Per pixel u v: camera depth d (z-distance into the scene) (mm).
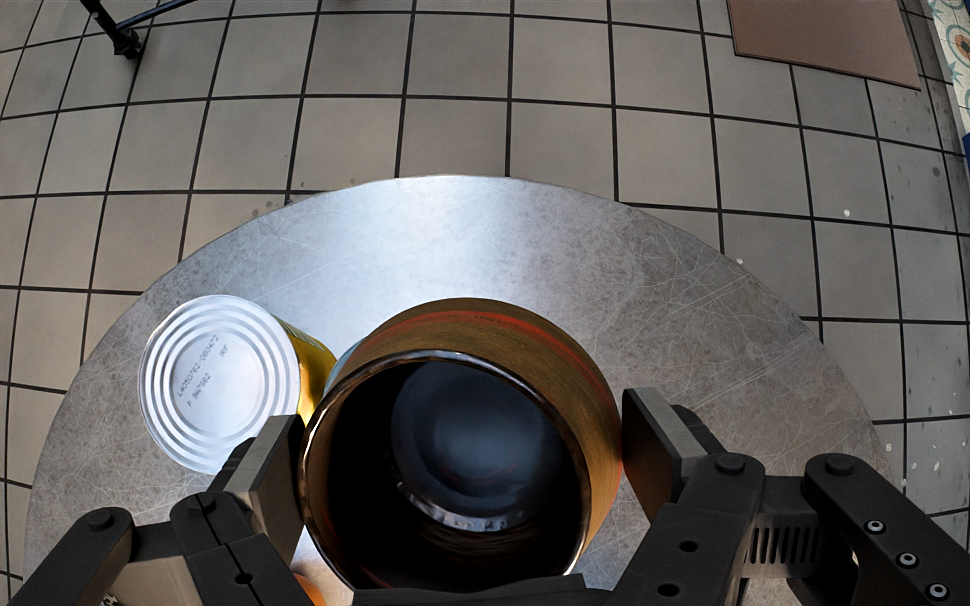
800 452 353
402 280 363
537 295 365
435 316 140
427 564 155
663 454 114
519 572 145
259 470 111
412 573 144
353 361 132
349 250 365
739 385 360
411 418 170
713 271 373
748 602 334
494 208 374
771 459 352
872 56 1243
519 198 376
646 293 368
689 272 372
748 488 94
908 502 82
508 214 374
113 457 332
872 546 75
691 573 69
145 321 350
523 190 377
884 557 72
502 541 162
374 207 371
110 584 79
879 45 1252
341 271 362
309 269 362
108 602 86
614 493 145
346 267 363
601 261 371
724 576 67
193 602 92
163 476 332
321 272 362
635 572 70
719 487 95
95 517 88
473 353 119
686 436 116
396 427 170
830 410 359
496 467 168
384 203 372
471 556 160
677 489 109
